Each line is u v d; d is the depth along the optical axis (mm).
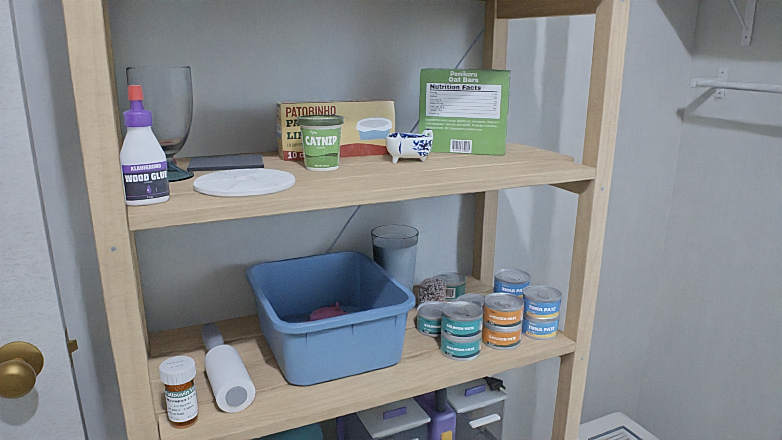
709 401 1436
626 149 1359
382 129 925
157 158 622
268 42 938
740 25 1248
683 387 1508
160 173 628
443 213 1180
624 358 1574
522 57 1161
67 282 902
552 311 938
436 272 1213
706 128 1361
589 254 901
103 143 561
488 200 1154
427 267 1199
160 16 858
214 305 1020
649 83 1335
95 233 580
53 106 828
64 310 911
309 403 775
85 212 886
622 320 1525
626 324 1537
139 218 595
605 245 1416
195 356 889
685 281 1468
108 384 974
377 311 806
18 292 727
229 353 803
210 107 926
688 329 1475
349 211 1086
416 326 992
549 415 1501
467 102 932
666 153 1425
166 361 713
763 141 1235
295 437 814
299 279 1010
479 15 1093
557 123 1246
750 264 1296
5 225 700
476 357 894
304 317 1019
